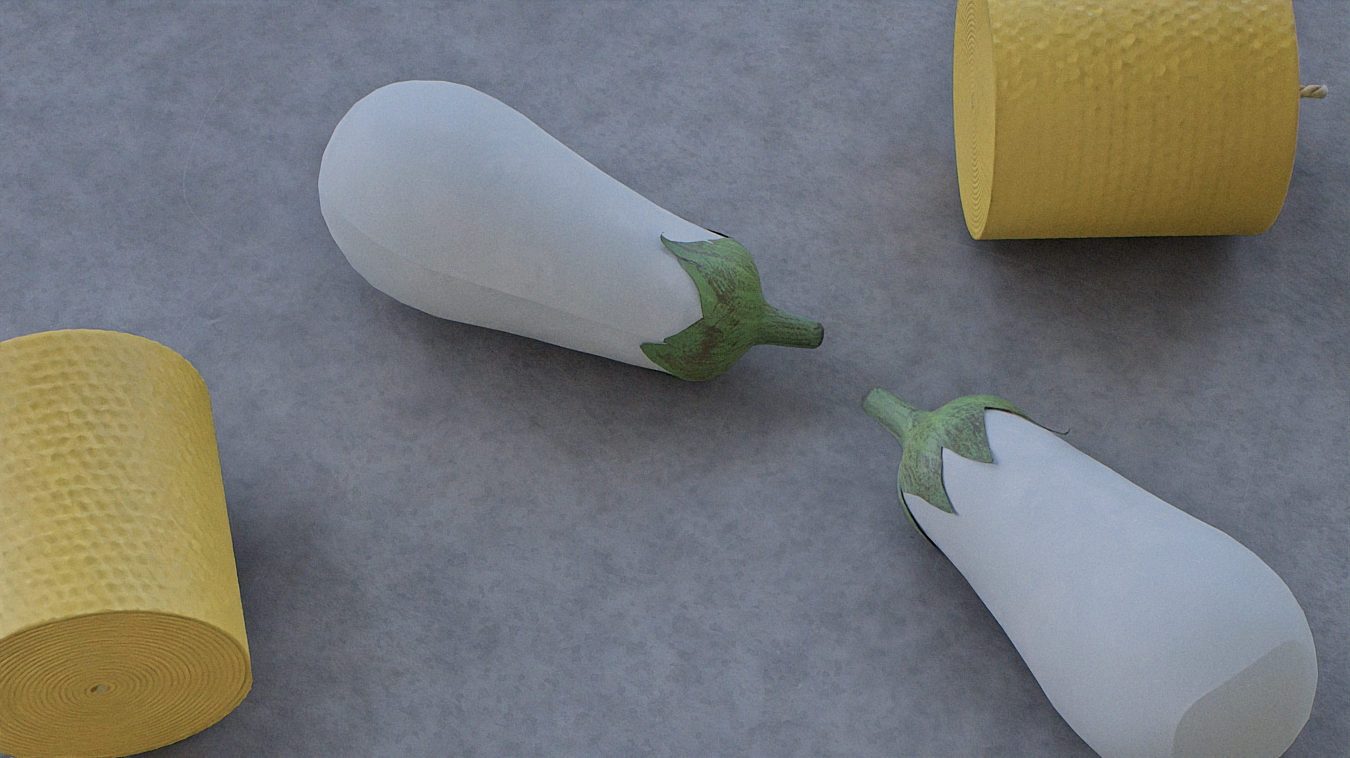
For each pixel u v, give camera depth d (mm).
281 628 738
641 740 712
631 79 828
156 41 853
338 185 739
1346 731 696
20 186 827
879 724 708
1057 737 702
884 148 807
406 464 762
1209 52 701
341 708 724
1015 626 680
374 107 736
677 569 737
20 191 826
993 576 684
